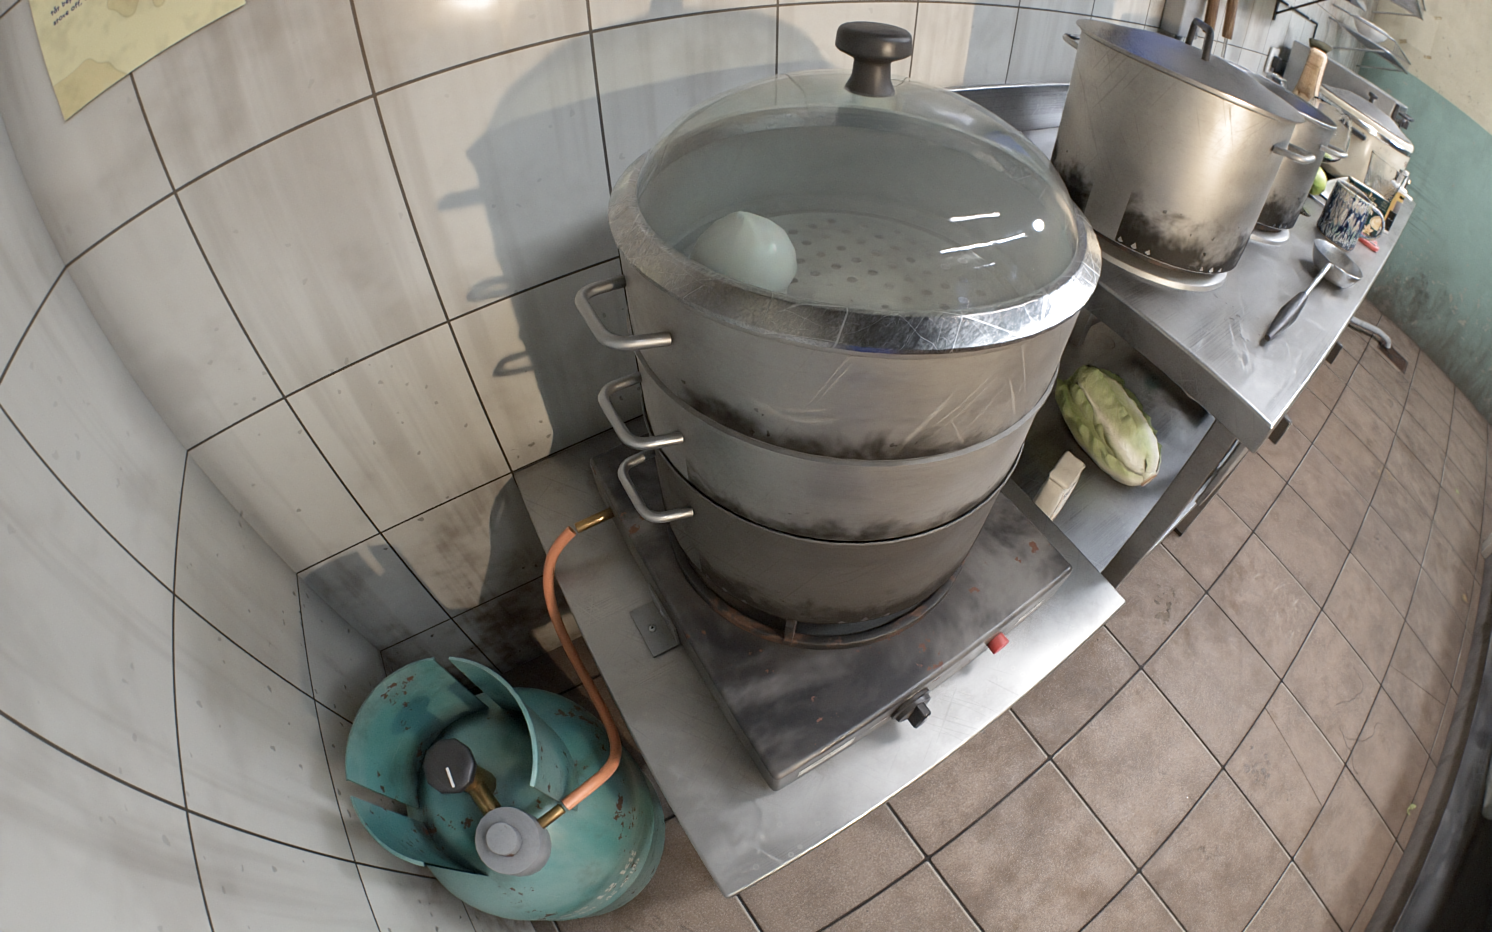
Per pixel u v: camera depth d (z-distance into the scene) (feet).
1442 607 3.480
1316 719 3.109
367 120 1.336
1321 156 1.847
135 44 0.737
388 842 1.376
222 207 1.208
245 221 1.282
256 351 1.542
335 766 1.727
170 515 1.323
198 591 1.348
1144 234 1.759
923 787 3.174
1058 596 2.180
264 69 1.052
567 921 2.637
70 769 0.532
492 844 1.512
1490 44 2.764
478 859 1.687
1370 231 2.488
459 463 2.355
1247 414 1.496
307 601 2.170
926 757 1.814
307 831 1.317
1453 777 2.187
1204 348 1.637
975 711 1.908
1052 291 0.982
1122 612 3.846
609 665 2.019
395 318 1.798
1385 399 5.446
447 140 1.520
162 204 1.069
